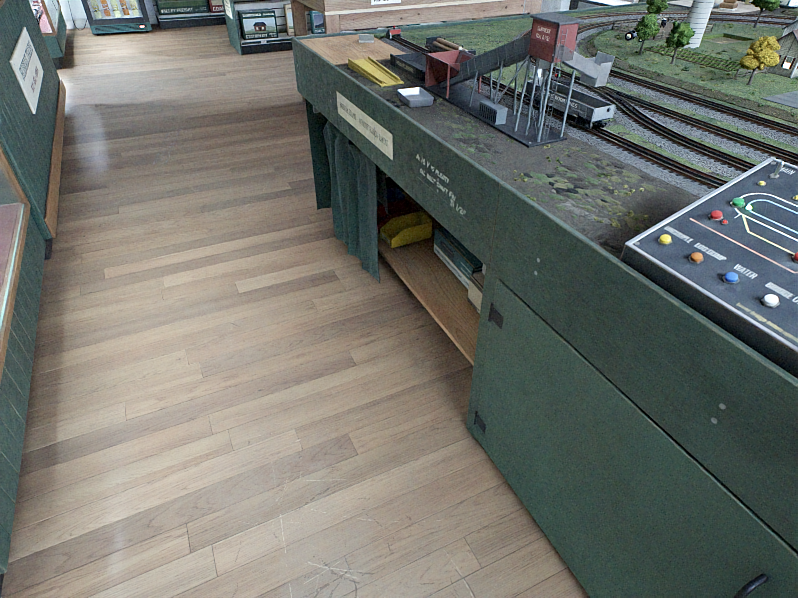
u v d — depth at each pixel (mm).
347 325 1942
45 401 1651
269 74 4668
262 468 1456
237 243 2401
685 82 1599
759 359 652
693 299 736
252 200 2743
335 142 2010
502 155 1193
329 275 2199
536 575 1231
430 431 1557
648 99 1513
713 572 811
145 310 2011
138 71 4701
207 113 3827
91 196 2766
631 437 894
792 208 778
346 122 1789
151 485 1417
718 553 791
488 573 1234
